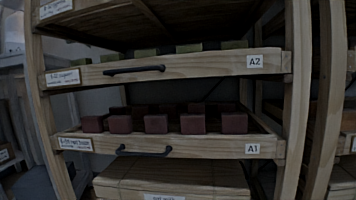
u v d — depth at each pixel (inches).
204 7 16.25
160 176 19.20
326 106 10.66
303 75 10.42
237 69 11.32
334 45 9.59
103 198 19.25
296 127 11.21
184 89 33.41
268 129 14.37
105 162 41.30
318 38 26.75
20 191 24.61
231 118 14.88
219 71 11.58
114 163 22.78
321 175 11.54
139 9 14.45
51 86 14.54
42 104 15.47
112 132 17.43
